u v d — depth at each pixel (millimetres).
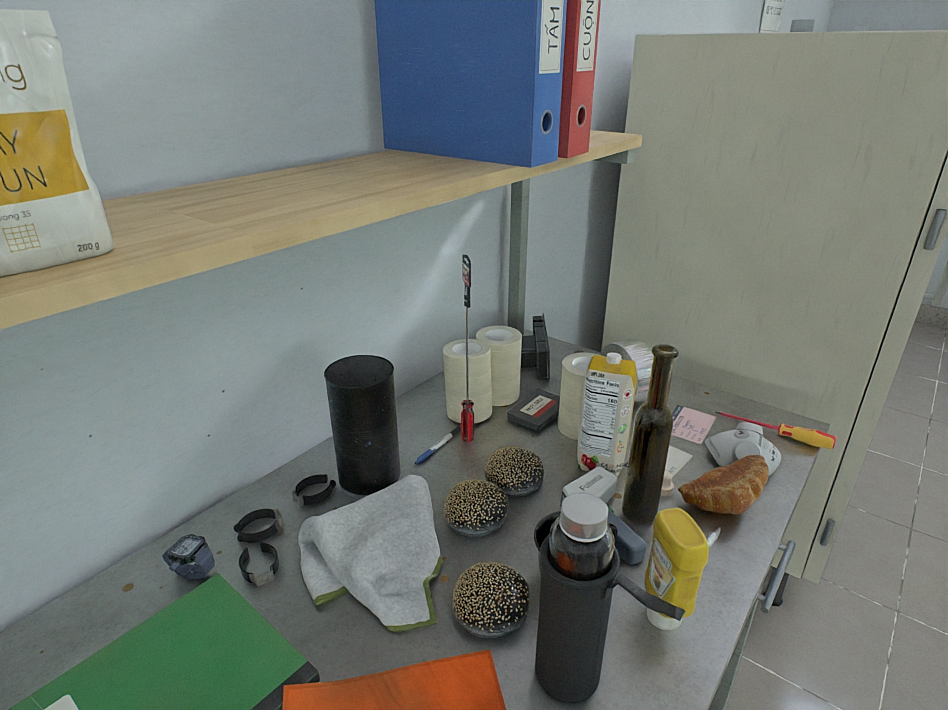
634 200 1547
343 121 926
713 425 1099
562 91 833
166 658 666
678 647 694
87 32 634
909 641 1651
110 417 768
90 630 716
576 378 1007
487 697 640
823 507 1529
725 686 1397
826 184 1270
